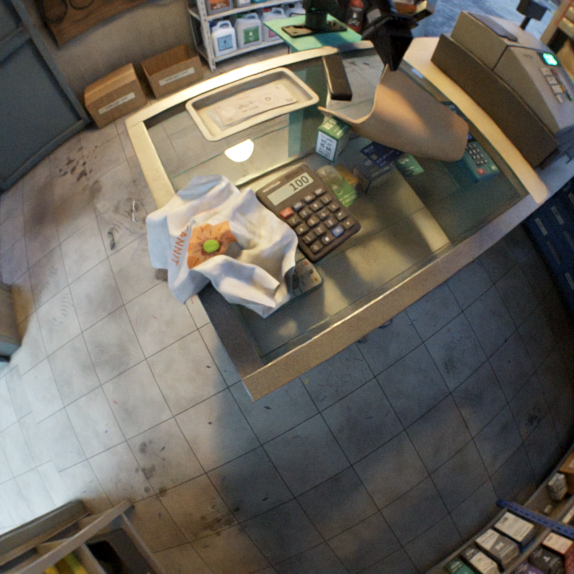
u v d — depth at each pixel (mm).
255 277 391
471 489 1167
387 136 419
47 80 1150
